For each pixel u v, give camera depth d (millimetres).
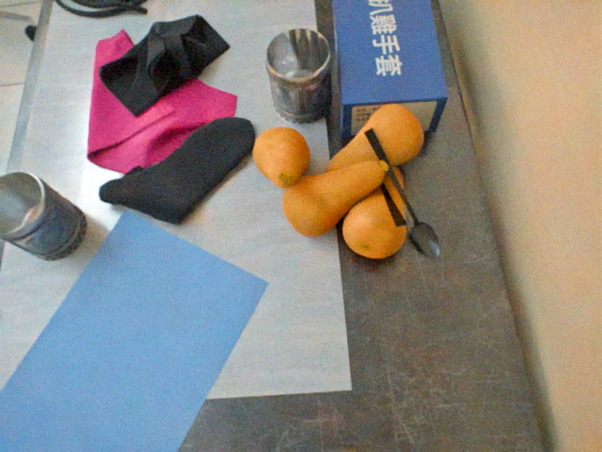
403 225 440
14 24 1777
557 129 402
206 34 656
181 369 489
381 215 465
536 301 471
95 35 680
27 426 480
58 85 650
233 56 643
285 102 555
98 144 592
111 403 482
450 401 457
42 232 492
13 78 1672
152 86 619
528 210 473
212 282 522
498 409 450
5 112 1615
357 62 535
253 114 603
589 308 375
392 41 542
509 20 478
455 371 467
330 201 480
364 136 503
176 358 494
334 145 576
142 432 469
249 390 476
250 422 465
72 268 543
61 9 708
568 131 385
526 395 453
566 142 390
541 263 454
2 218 516
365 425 455
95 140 594
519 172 487
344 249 525
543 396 472
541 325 464
